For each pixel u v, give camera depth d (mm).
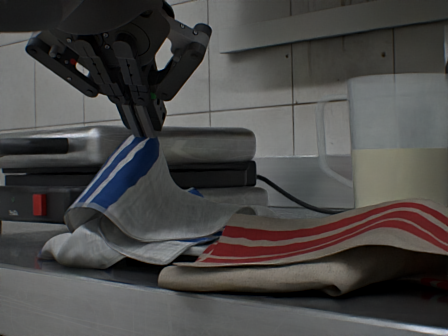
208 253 540
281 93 1434
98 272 593
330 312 418
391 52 1270
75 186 911
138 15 546
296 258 474
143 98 607
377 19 1262
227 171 1045
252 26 1452
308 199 1363
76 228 649
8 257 703
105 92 611
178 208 664
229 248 540
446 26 1162
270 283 465
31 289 621
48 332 605
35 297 617
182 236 598
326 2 1359
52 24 362
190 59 564
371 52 1297
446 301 440
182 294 497
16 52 2071
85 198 611
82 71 1863
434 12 1190
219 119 1546
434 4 1190
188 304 493
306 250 506
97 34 568
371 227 484
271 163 1420
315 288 457
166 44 1652
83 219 653
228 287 476
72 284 581
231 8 1518
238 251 536
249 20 1486
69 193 888
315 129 1381
